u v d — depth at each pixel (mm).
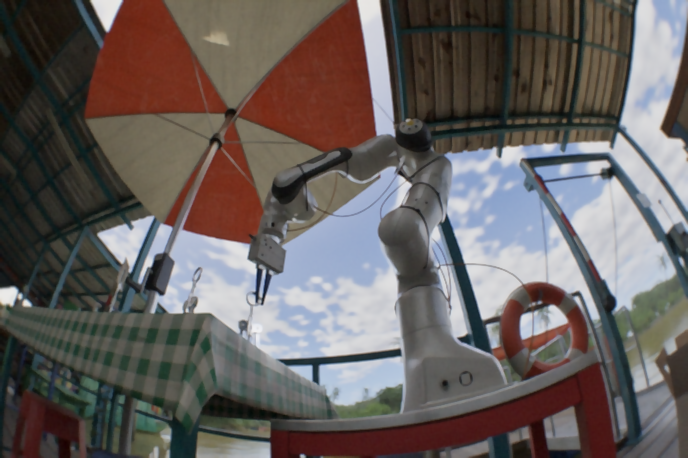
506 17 1536
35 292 5178
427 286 502
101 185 2523
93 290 4510
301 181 714
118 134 1395
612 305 931
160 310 4661
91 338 340
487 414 223
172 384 269
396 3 1554
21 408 298
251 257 711
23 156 2021
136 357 301
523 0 1440
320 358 1366
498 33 1706
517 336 1084
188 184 1911
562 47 1641
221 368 326
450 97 2197
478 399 237
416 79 2081
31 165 2223
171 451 239
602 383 162
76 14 1124
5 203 2588
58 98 1736
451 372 374
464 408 239
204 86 1438
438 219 587
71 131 1976
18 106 1472
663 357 350
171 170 1769
